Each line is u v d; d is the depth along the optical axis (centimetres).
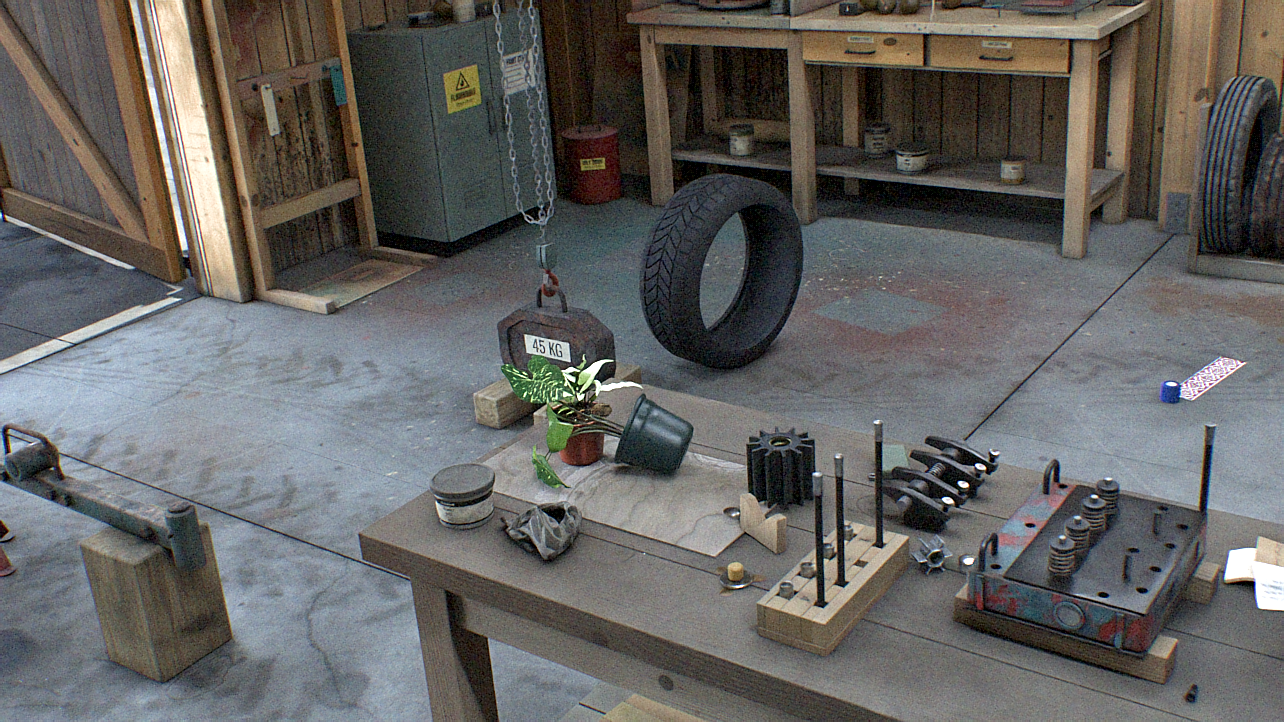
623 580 172.8
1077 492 166.4
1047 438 374.1
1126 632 143.7
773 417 213.9
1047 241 527.9
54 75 586.3
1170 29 514.1
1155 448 363.9
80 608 329.9
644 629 162.3
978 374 417.1
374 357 468.5
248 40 535.6
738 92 636.4
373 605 321.1
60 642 316.6
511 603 174.9
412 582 191.1
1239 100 456.7
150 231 553.4
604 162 617.1
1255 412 379.1
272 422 424.1
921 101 583.7
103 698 294.6
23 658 311.5
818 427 209.4
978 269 504.4
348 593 326.9
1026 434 377.3
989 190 526.1
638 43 657.6
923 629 157.9
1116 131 527.6
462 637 192.0
